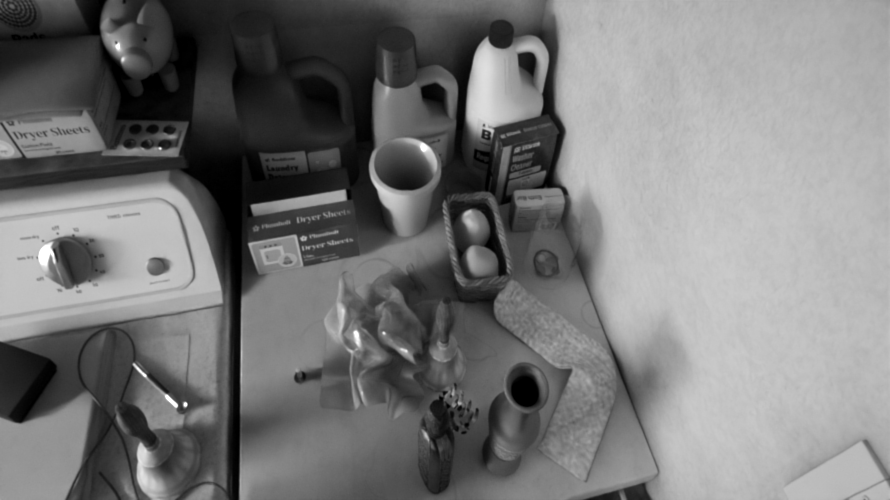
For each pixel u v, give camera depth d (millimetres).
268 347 814
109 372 772
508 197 996
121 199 751
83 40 696
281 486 709
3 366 722
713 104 565
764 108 499
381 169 922
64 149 679
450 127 971
